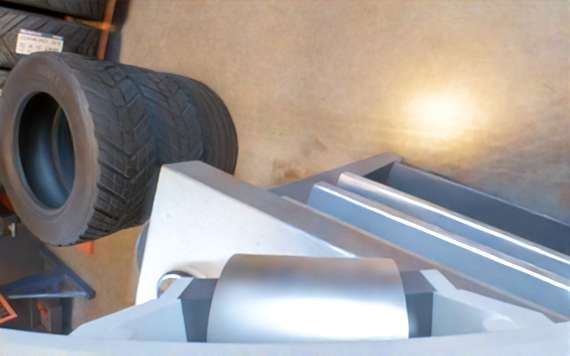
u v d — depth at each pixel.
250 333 0.074
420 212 0.389
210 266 0.246
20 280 1.795
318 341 0.072
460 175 0.942
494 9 0.836
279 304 0.077
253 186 0.262
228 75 1.265
